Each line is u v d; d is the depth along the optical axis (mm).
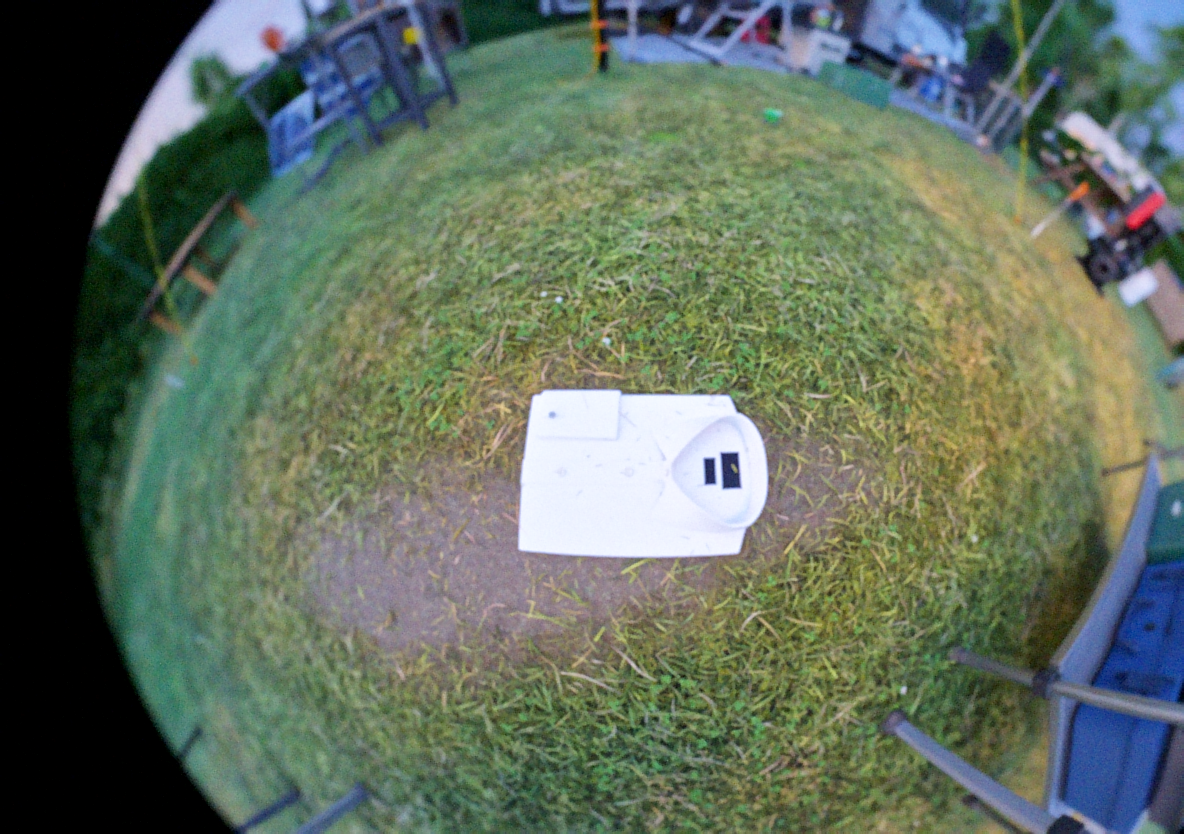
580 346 423
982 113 1772
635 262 520
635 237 527
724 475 388
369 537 290
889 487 420
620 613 322
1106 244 880
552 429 376
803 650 315
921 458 444
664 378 443
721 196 605
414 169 625
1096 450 526
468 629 279
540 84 932
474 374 410
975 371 537
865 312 528
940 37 1948
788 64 1449
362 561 273
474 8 1908
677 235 558
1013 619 341
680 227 565
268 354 335
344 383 366
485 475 360
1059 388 573
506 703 243
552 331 450
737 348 475
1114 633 157
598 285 478
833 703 287
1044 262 908
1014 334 622
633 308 481
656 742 238
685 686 295
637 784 225
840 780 236
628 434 392
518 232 529
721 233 574
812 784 233
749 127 827
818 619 342
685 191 623
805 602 350
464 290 430
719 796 225
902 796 213
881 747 254
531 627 298
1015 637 331
